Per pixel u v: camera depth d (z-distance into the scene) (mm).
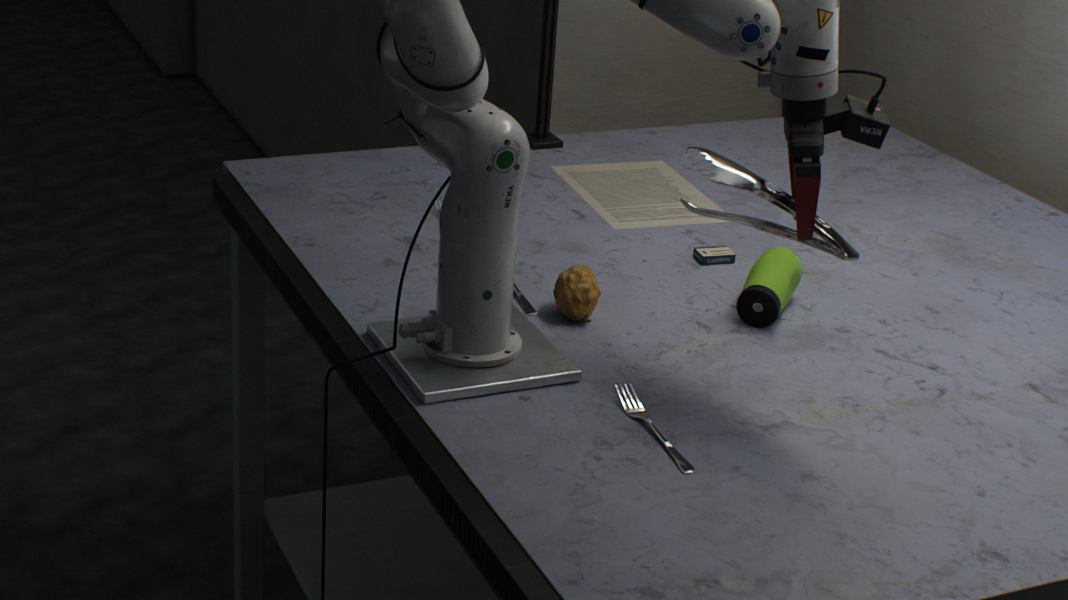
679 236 2421
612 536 1619
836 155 2846
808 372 2007
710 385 1955
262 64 5261
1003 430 1893
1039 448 1856
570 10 3190
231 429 3612
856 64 3270
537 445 1786
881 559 1612
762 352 2053
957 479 1775
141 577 3051
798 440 1837
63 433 3546
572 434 1815
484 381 1891
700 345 2061
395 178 2582
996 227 2549
